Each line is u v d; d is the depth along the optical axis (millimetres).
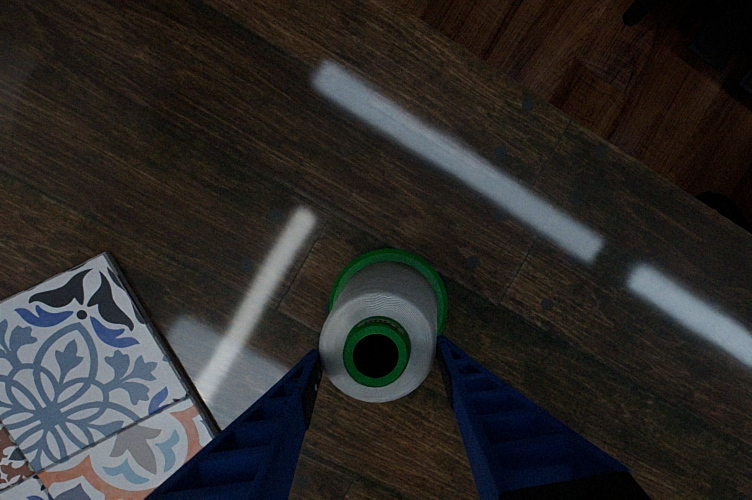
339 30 282
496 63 1157
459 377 155
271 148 281
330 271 291
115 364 274
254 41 276
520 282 307
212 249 281
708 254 322
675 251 319
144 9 268
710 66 1228
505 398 142
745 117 1250
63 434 273
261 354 289
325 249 289
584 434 320
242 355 287
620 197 312
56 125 266
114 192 272
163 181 275
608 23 1186
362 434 300
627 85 1203
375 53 285
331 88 284
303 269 289
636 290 317
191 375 284
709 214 321
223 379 287
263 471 107
